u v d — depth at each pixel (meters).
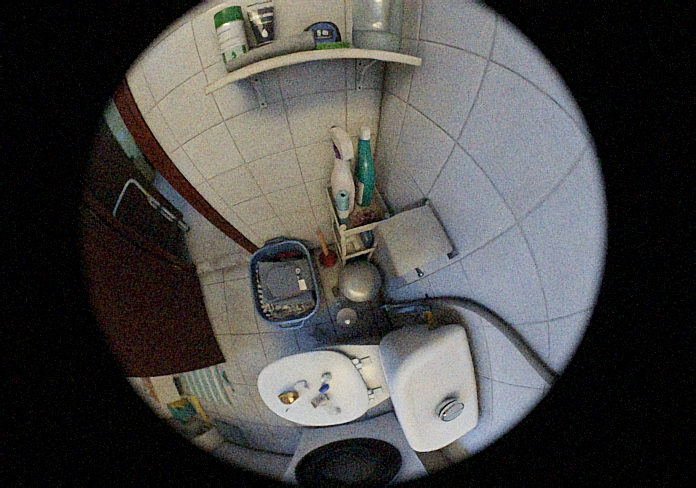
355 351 0.488
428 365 0.198
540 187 0.081
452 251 0.257
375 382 0.416
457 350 0.202
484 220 0.186
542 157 0.066
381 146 0.454
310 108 0.328
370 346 0.496
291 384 0.379
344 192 0.422
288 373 0.403
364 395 0.360
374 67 0.256
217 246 1.101
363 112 0.372
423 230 0.283
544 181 0.073
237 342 0.763
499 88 0.077
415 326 0.399
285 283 0.645
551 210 0.070
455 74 0.124
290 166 0.471
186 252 1.066
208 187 0.407
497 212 0.158
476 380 0.164
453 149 0.208
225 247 1.098
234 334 0.791
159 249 0.627
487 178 0.161
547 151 0.056
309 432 0.402
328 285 0.978
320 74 0.254
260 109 0.285
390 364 0.251
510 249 0.141
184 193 0.359
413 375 0.190
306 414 0.307
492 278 0.178
